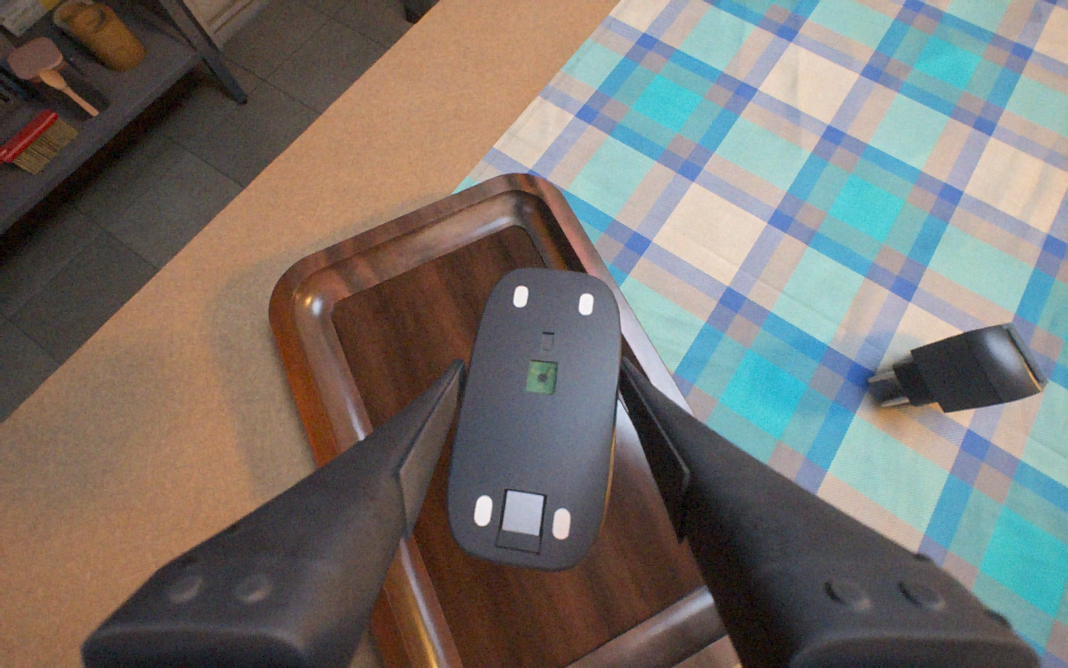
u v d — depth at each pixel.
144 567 0.301
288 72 1.436
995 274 0.359
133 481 0.317
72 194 1.305
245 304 0.357
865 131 0.401
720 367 0.338
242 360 0.343
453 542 0.287
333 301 0.335
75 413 0.332
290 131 1.366
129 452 0.323
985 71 0.420
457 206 0.337
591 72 0.424
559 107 0.412
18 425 0.330
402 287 0.340
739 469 0.093
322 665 0.063
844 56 0.427
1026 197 0.379
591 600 0.277
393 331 0.330
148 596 0.064
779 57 0.427
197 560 0.069
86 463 0.321
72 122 1.135
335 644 0.067
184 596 0.062
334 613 0.067
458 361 0.175
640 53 0.430
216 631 0.058
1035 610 0.288
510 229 0.353
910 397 0.308
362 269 0.337
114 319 0.354
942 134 0.399
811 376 0.335
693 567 0.282
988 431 0.322
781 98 0.413
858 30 0.437
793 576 0.065
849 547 0.069
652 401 0.131
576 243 0.326
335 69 1.438
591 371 0.161
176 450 0.324
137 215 1.283
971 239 0.368
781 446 0.320
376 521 0.085
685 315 0.350
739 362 0.339
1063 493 0.309
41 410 0.333
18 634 0.290
